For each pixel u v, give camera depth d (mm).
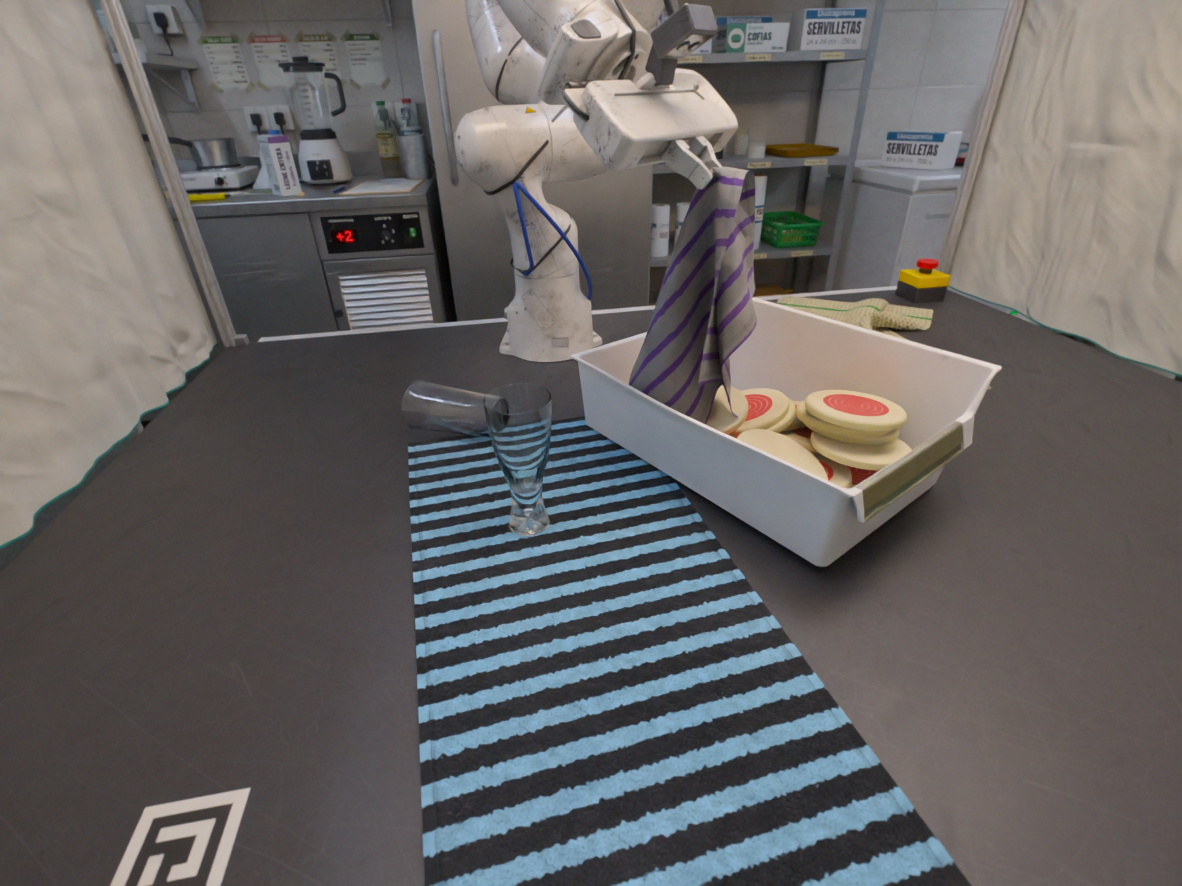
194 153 2090
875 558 563
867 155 2733
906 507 629
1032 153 1075
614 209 1949
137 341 848
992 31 2554
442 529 613
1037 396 842
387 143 2279
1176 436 738
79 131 779
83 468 728
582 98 508
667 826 358
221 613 525
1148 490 643
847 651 471
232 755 410
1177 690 432
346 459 747
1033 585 527
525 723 420
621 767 391
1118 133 925
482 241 1933
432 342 1101
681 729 413
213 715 437
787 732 408
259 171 2272
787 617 503
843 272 2614
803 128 2630
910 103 2649
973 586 528
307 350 1084
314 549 598
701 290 616
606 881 334
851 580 538
